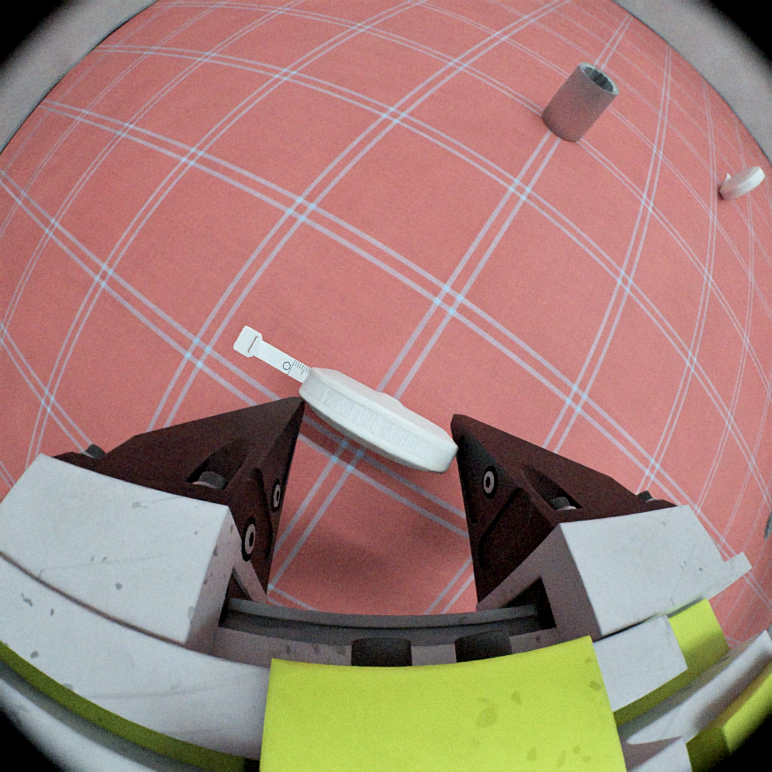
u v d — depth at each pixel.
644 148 0.149
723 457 0.152
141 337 0.119
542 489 0.063
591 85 0.096
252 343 0.124
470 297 0.133
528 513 0.055
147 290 0.120
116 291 0.118
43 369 0.112
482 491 0.076
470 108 0.135
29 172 0.106
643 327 0.143
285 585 0.124
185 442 0.057
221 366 0.123
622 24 0.164
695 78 0.177
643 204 0.146
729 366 0.153
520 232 0.136
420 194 0.132
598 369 0.139
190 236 0.122
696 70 0.180
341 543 0.127
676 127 0.158
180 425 0.064
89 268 0.116
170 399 0.120
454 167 0.134
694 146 0.160
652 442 0.143
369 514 0.128
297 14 0.127
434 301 0.131
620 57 0.155
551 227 0.138
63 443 0.113
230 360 0.123
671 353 0.145
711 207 0.157
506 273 0.135
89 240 0.115
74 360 0.115
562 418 0.136
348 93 0.129
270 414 0.082
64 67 0.096
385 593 0.128
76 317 0.115
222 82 0.122
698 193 0.155
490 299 0.134
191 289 0.122
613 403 0.140
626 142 0.147
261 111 0.125
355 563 0.127
